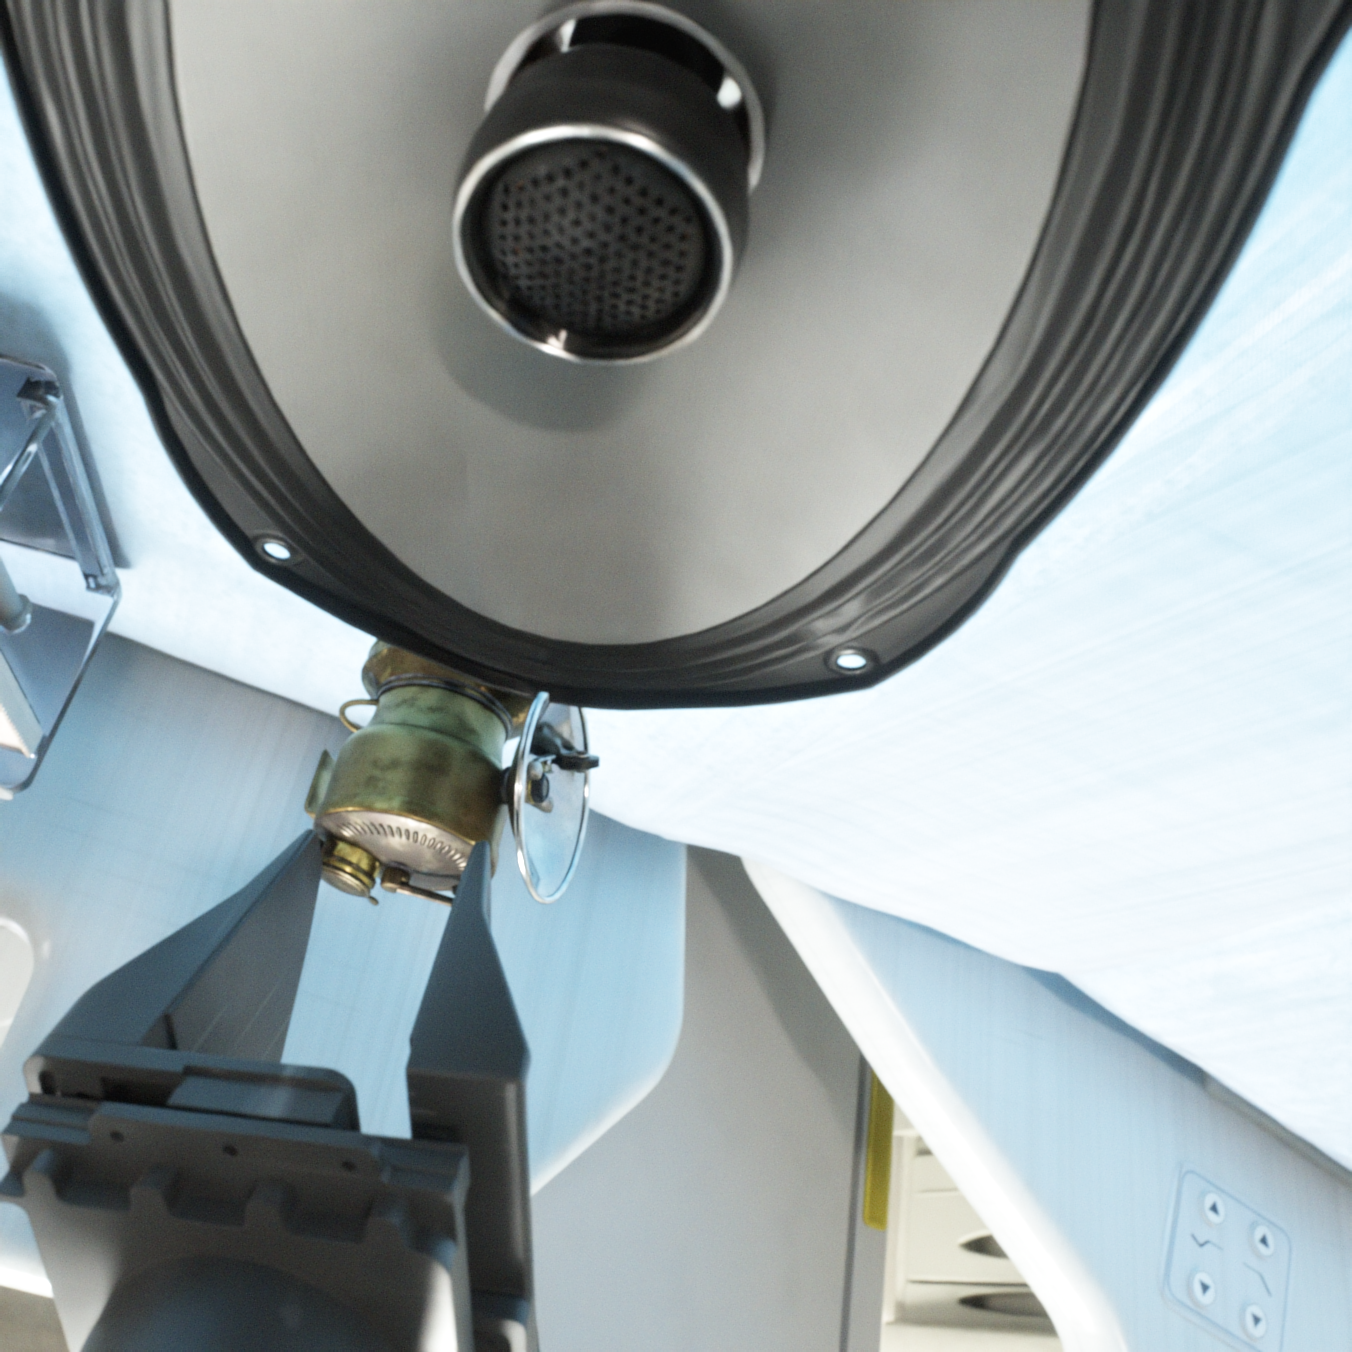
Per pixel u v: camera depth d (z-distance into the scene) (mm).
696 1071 655
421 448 204
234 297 171
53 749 463
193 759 484
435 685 313
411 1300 177
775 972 733
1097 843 413
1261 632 297
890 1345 1174
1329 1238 600
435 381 196
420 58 152
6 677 316
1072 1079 582
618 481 208
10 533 384
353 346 186
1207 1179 584
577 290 156
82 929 438
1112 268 134
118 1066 191
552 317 165
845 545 191
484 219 154
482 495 213
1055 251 136
